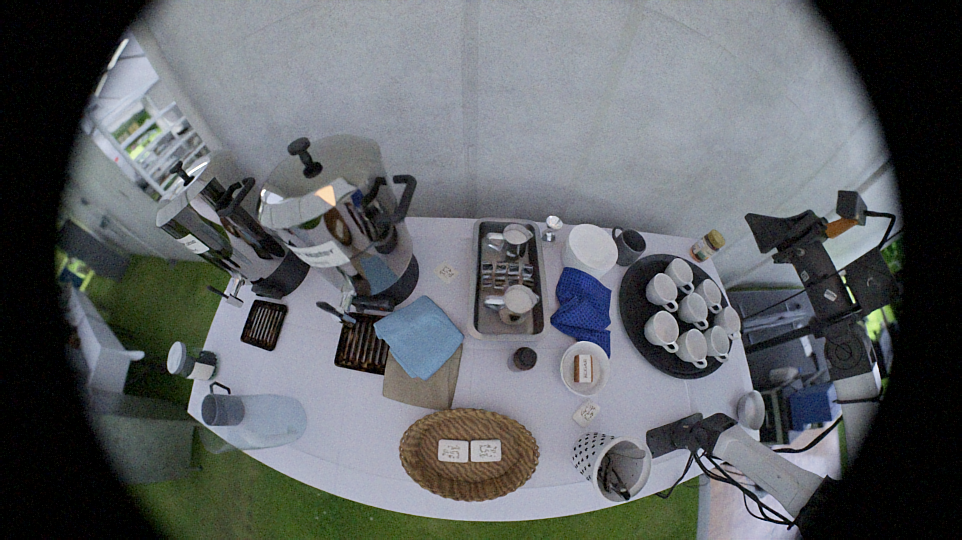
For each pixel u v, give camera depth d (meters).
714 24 0.187
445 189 0.722
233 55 0.250
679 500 0.630
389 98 0.449
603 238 0.552
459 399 0.416
